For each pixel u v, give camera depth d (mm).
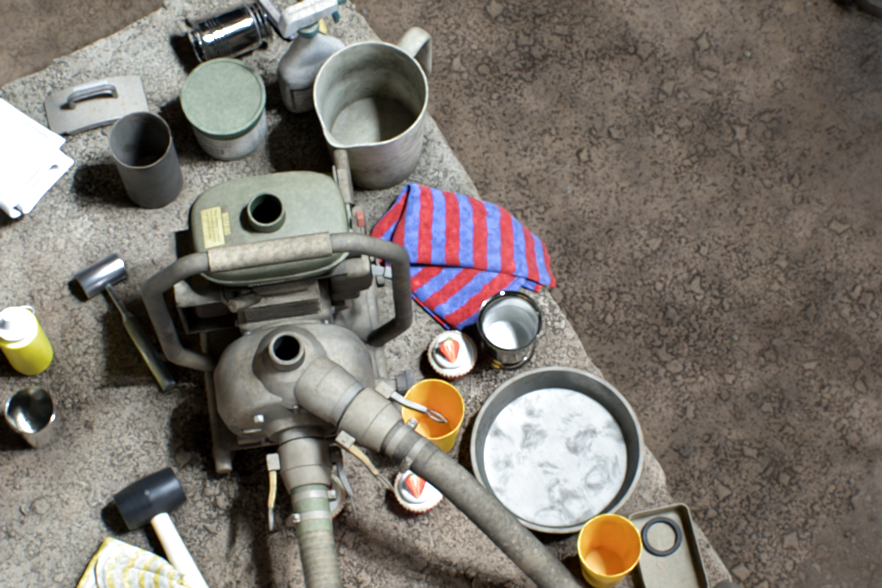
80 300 3107
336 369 2791
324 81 3044
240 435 2915
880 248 4146
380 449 2787
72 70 3228
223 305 2871
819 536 3960
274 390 2797
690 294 4116
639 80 4266
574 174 4201
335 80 3078
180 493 2960
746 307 4107
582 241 4154
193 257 2658
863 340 4085
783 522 3968
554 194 4187
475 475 2967
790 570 3938
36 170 3095
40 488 3014
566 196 4185
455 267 3096
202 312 2883
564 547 2983
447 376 3047
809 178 4197
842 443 4019
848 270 4132
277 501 3006
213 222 2778
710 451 4013
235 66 3106
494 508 2777
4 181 3097
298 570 2973
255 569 2974
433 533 2990
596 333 4091
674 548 2970
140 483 2958
